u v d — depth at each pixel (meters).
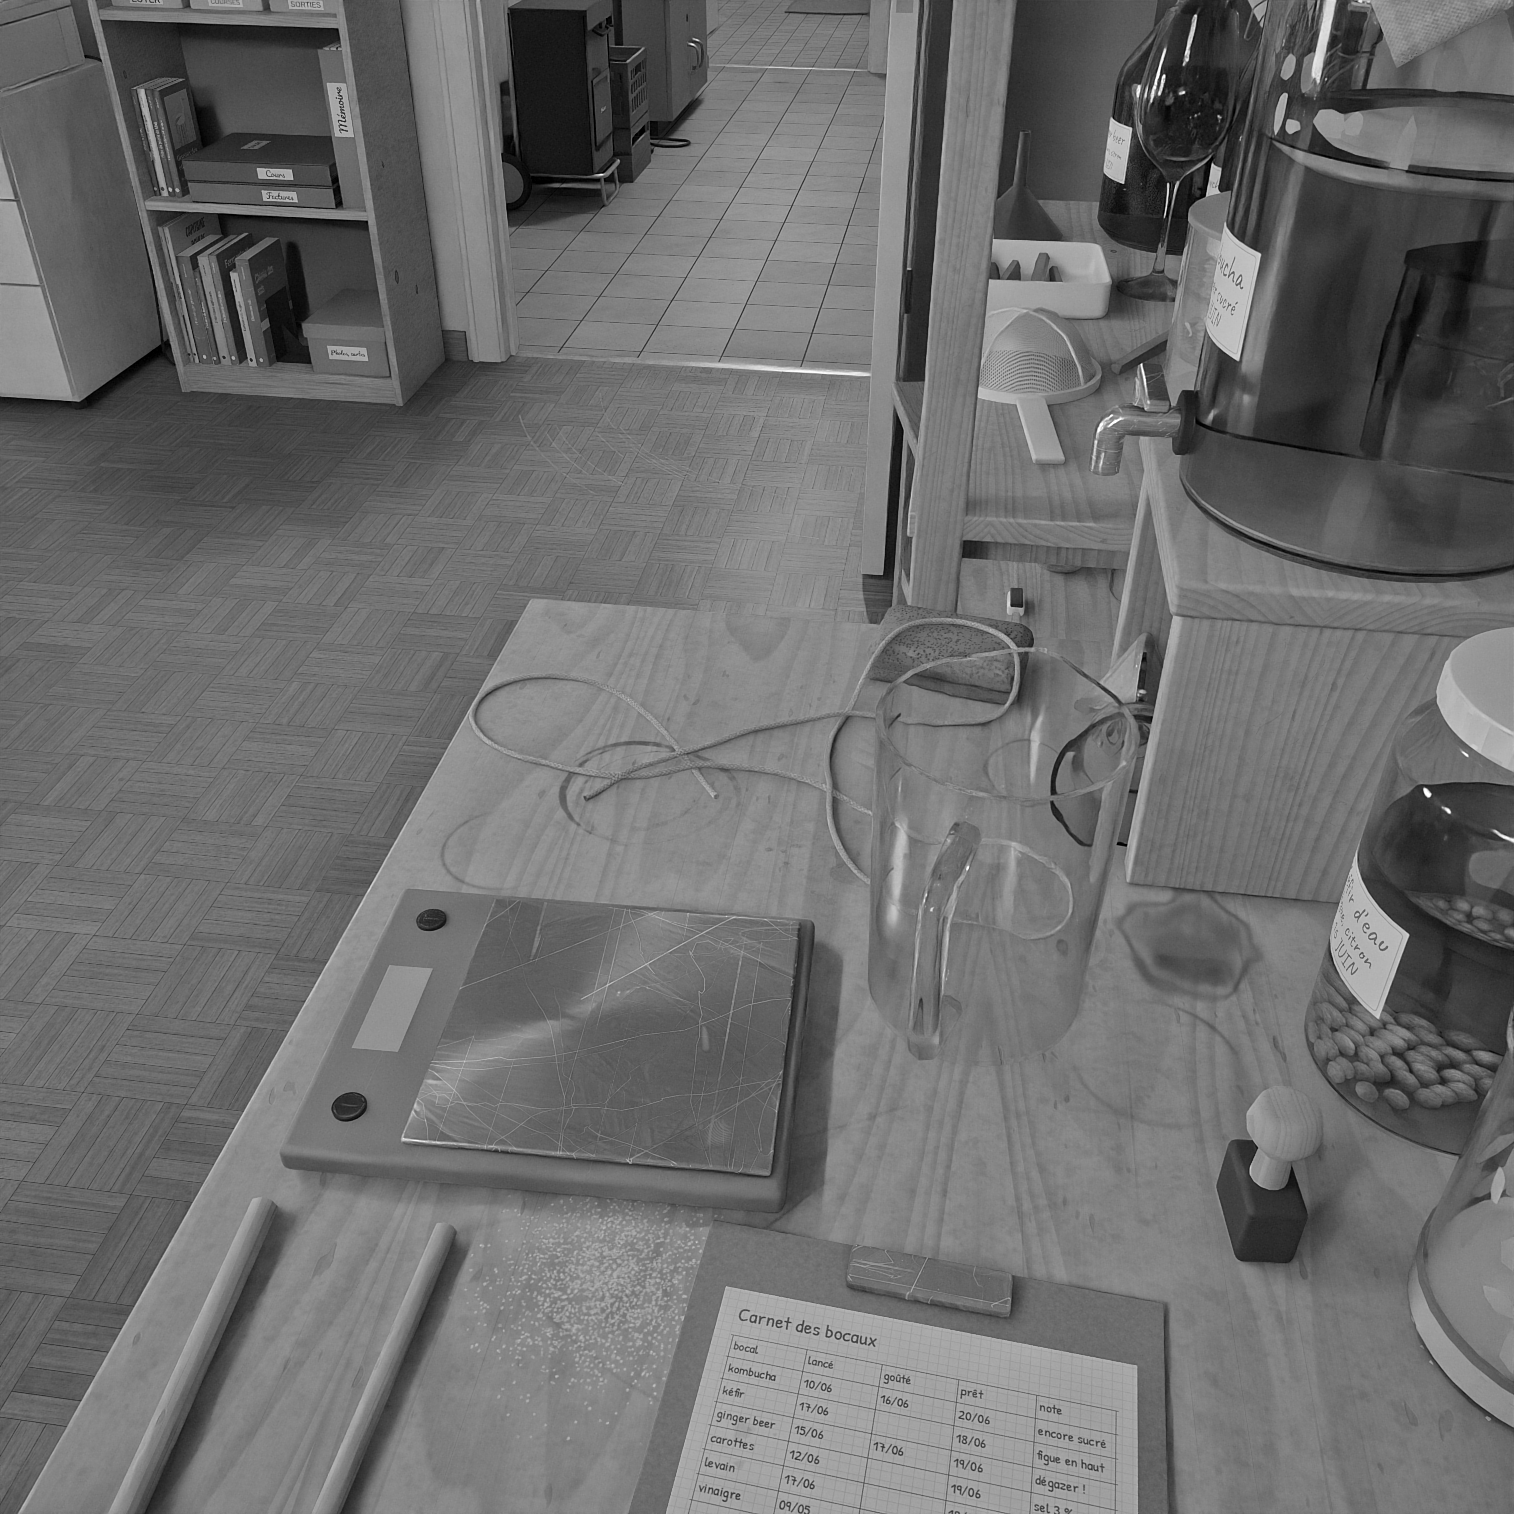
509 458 2.980
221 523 2.724
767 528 2.724
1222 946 0.678
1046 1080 0.610
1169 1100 0.602
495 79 4.659
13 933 1.789
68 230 3.045
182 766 2.081
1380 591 0.607
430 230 3.283
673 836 0.744
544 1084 0.580
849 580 2.557
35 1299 1.372
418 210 3.199
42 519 2.731
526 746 0.810
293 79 3.122
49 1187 1.478
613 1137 0.558
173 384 3.303
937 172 3.048
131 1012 1.680
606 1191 0.549
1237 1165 0.539
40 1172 1.493
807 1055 0.621
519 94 4.367
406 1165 0.553
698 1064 0.589
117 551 2.627
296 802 2.013
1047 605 1.555
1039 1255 0.540
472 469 2.934
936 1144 0.582
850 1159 0.575
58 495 2.818
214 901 1.841
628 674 0.873
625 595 2.507
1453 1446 0.481
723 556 2.629
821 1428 0.481
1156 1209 0.557
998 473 0.973
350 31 2.780
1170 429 0.665
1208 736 0.659
